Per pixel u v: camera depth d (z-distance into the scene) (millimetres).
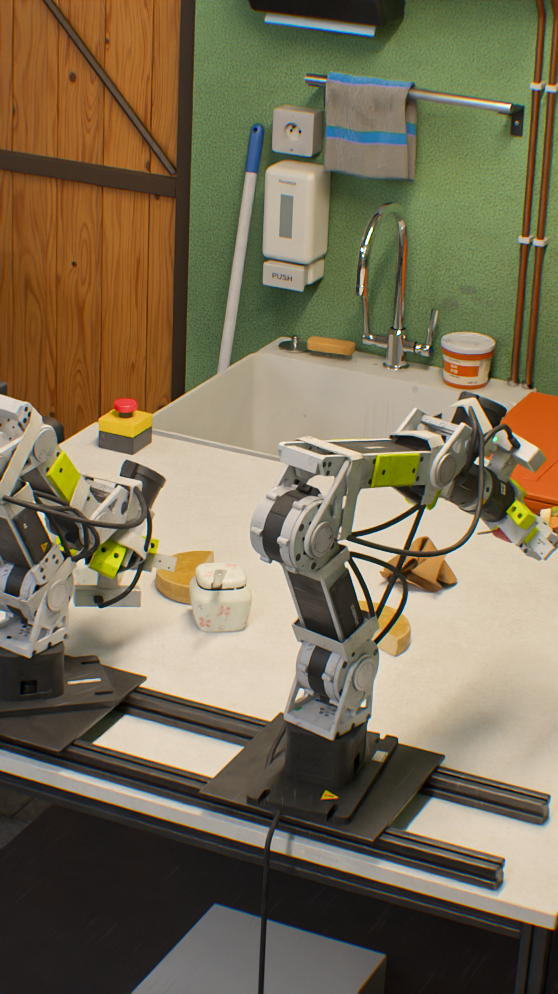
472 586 3204
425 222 4179
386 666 2957
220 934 3356
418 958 3483
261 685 2893
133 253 4654
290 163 4222
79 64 4556
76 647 2975
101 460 3606
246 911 3593
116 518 2772
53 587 2695
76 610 3081
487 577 3235
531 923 2425
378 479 2456
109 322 4743
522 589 3201
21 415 2576
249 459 3634
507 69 3994
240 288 4321
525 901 2430
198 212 4404
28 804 4312
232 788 2572
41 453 2606
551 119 3961
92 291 4736
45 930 3516
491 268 4148
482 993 3397
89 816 3854
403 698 2873
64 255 4738
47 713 2724
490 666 2967
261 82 4237
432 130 4106
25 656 2702
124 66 4508
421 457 2524
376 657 2571
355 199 4231
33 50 4596
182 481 3535
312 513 2381
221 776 2597
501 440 2695
